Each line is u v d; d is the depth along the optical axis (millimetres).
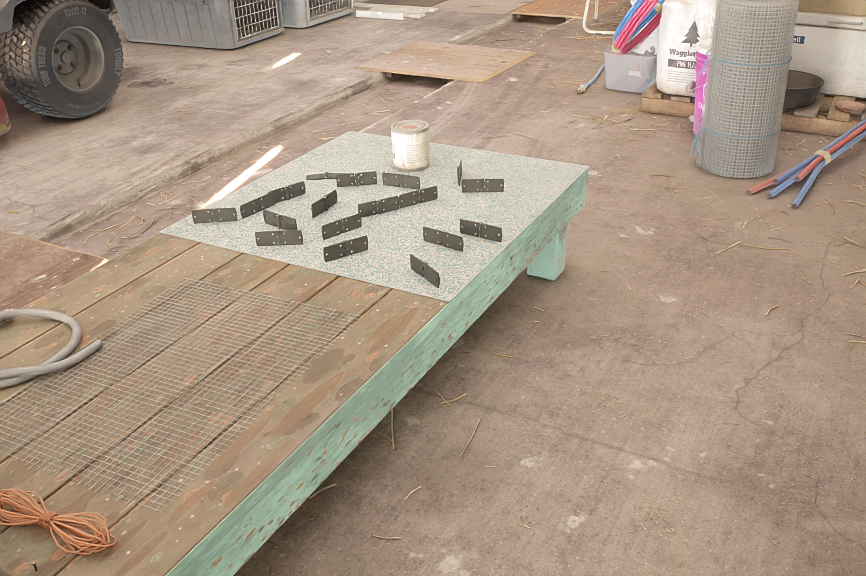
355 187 2317
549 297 2388
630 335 2196
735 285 2414
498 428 1874
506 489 1698
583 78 4466
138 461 1318
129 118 4107
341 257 1934
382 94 4547
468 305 1841
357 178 2311
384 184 2322
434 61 4850
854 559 1494
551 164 2426
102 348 1622
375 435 1866
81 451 1346
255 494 1261
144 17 5550
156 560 1135
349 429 1483
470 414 1922
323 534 1604
